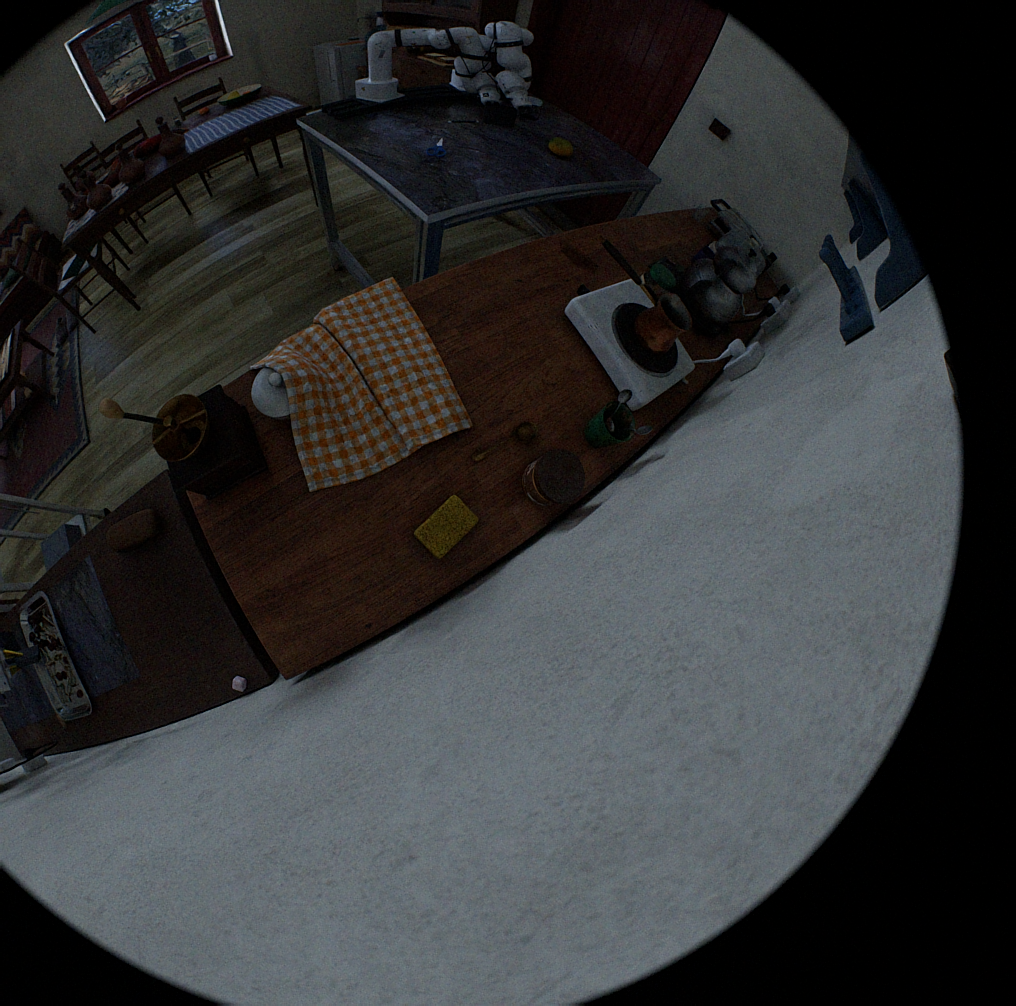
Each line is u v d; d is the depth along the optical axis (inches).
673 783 2.23
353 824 4.68
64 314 64.69
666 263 24.80
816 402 6.03
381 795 5.50
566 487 18.12
